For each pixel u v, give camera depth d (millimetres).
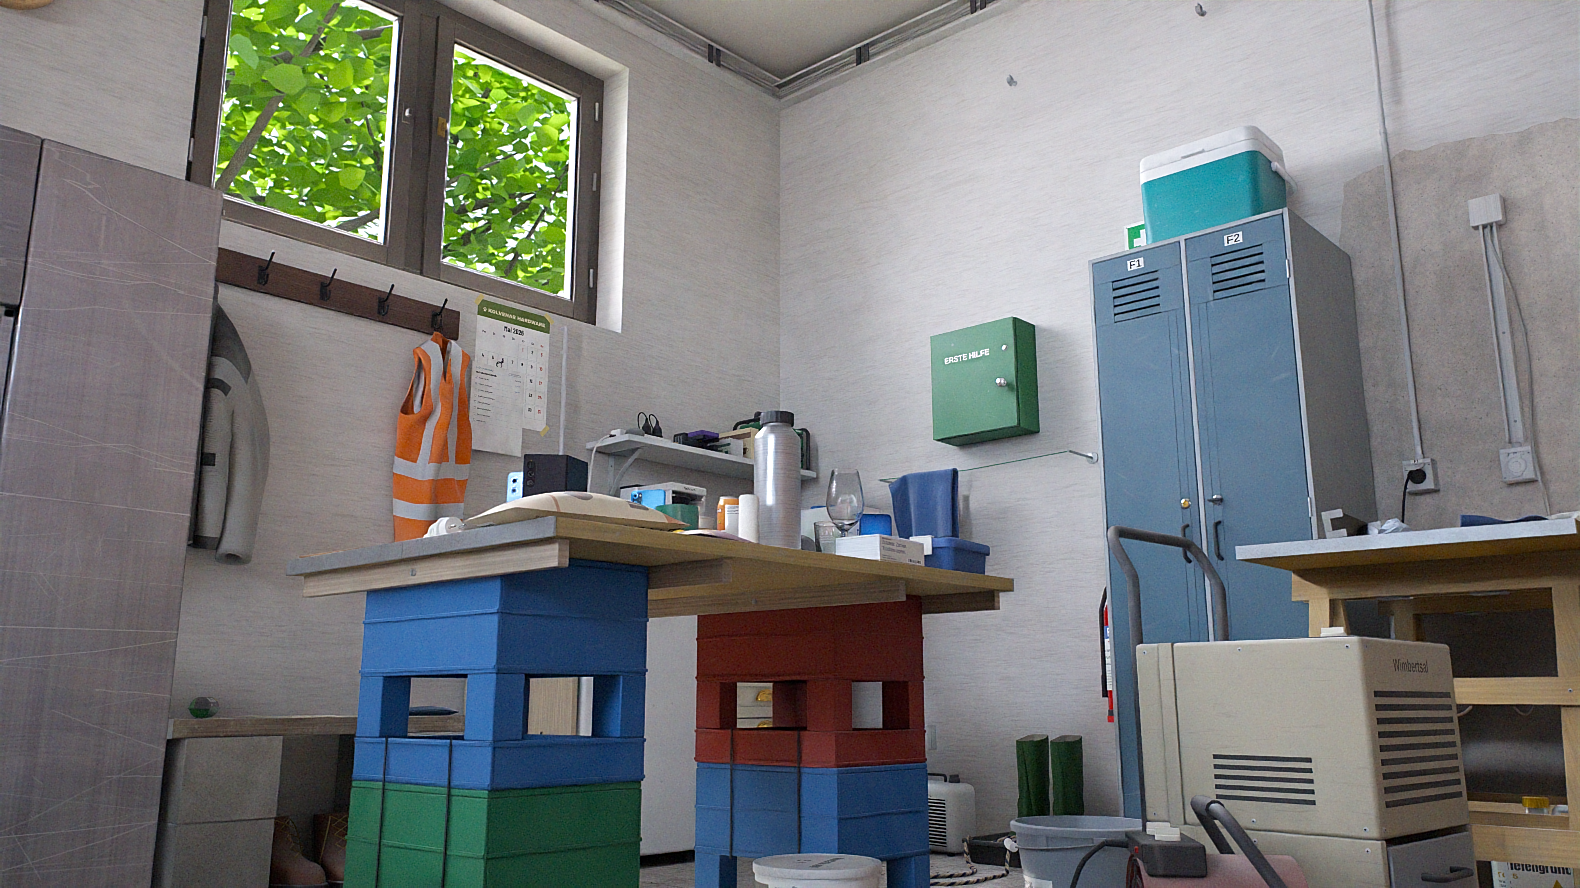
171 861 2872
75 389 473
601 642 1972
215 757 2970
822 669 2424
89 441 474
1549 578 2360
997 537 4354
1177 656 2034
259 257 3570
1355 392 3505
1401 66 3653
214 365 3295
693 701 3786
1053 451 4253
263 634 3421
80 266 480
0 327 460
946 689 4400
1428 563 2523
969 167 4702
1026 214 4487
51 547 459
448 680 3831
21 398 458
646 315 4690
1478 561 2459
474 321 4096
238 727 3033
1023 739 3987
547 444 4249
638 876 1965
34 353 464
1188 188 3636
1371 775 1788
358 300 3767
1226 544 3262
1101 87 4353
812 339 5128
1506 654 3228
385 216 4065
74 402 472
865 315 4946
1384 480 3499
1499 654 3239
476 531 1819
